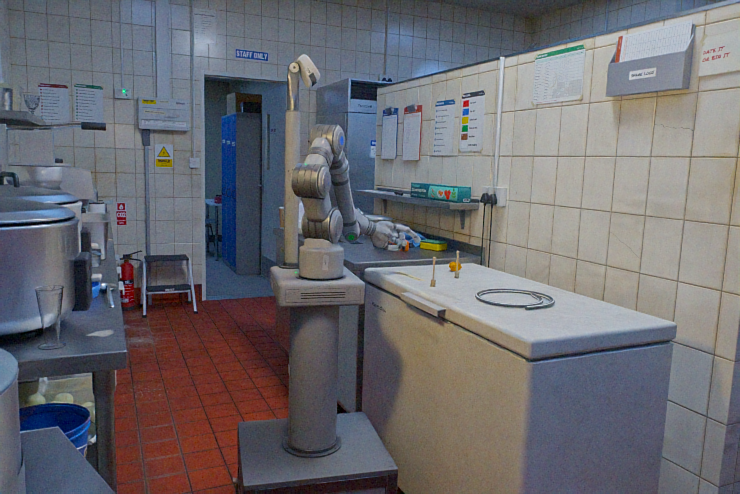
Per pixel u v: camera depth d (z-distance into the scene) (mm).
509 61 2706
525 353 1564
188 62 5065
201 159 5220
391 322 2307
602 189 2222
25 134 2101
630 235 2110
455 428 1900
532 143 2577
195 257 5320
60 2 4615
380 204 4013
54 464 895
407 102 3619
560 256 2439
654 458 1820
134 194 5034
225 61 5191
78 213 1798
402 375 2234
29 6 4535
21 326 1222
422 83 3443
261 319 4830
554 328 1667
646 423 1781
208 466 2499
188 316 4852
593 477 1718
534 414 1587
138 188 5041
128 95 4875
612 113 2169
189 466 2494
